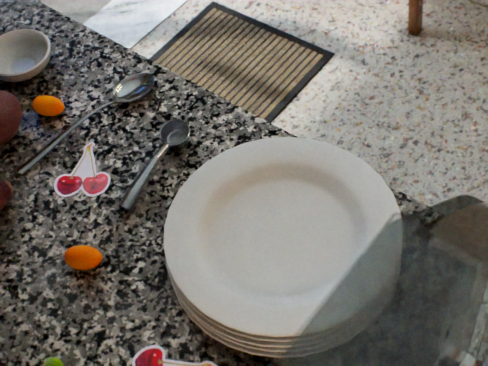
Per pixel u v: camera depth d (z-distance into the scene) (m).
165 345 0.739
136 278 0.786
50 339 0.754
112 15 2.503
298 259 0.734
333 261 0.729
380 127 2.127
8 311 0.777
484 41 2.285
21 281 0.797
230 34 2.394
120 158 0.882
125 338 0.748
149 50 2.393
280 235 0.751
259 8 2.461
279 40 2.358
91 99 0.942
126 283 0.784
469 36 2.303
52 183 0.870
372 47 2.312
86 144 0.899
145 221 0.827
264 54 2.328
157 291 0.775
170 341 0.741
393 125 2.127
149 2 2.524
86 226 0.830
